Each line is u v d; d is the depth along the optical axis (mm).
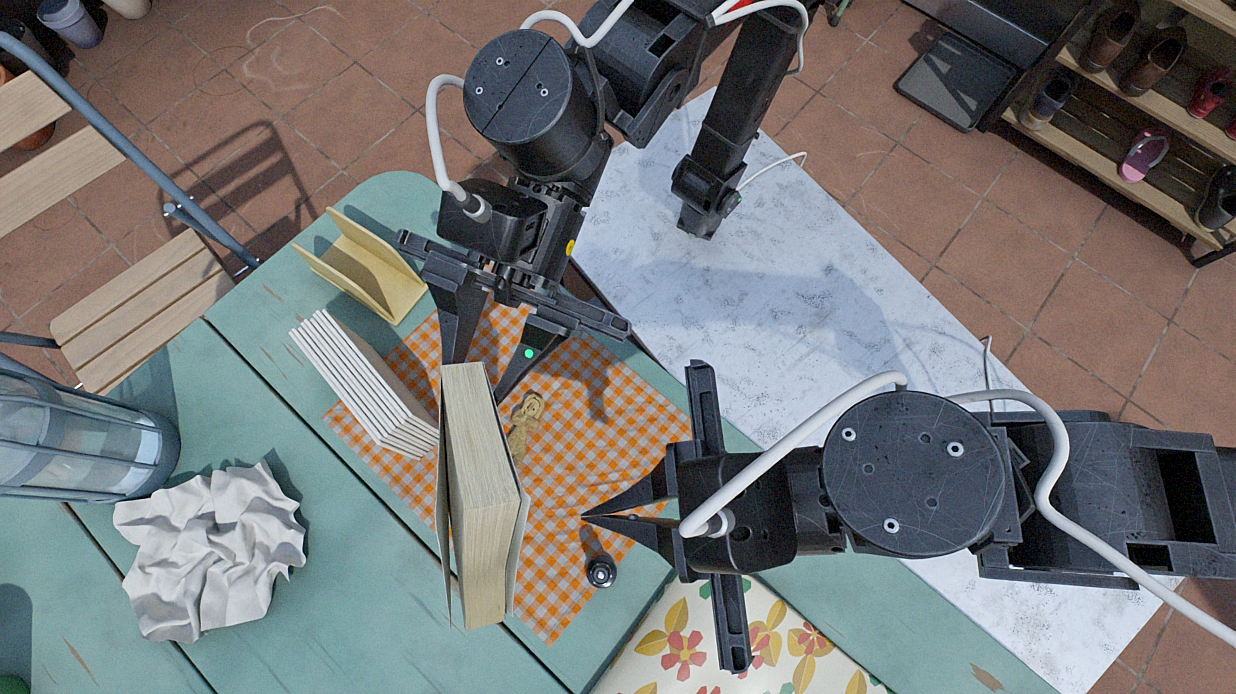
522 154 292
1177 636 1211
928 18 1820
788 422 685
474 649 532
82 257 1488
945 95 1706
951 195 1589
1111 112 1586
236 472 568
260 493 561
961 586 625
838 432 213
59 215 1530
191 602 517
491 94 282
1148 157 1518
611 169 806
